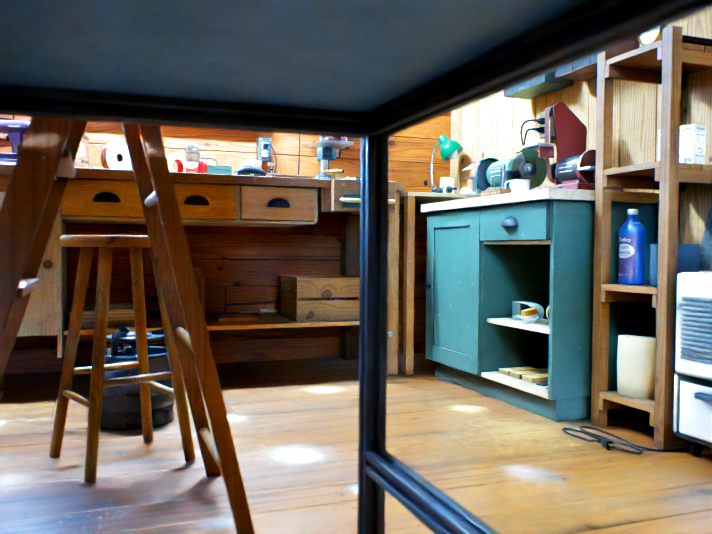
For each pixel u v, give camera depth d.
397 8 0.699
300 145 3.634
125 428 2.204
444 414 2.459
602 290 2.274
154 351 2.431
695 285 1.920
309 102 1.151
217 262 3.497
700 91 2.320
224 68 0.938
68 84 1.038
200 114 1.142
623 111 2.658
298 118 1.199
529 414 2.468
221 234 3.500
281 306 3.375
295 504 1.580
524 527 1.459
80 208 2.711
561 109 2.668
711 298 1.871
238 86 1.042
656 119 2.507
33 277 1.606
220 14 0.722
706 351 1.881
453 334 2.958
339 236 3.727
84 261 1.875
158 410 2.252
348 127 1.221
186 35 0.794
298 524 1.466
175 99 1.119
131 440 2.094
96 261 3.292
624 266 2.265
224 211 2.912
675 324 2.034
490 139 3.552
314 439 2.121
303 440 2.109
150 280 3.383
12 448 2.001
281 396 2.735
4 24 0.760
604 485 1.727
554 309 2.337
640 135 2.576
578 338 2.376
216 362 3.511
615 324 2.431
